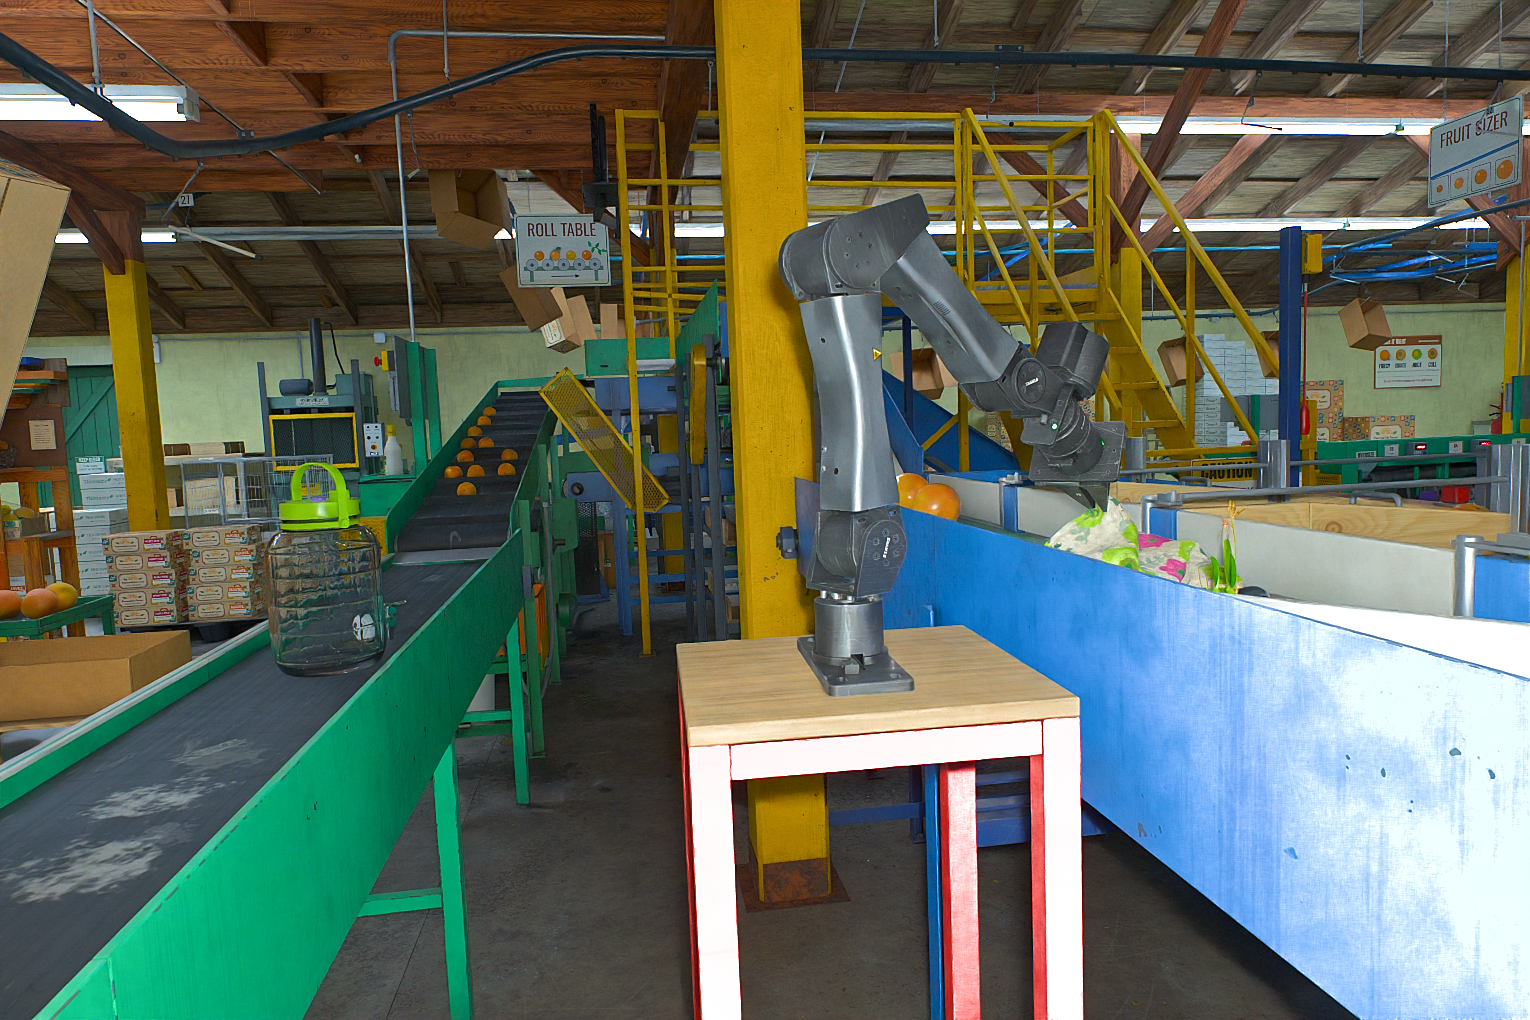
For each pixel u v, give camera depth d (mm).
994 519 2064
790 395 2403
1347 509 1439
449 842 1917
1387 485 1453
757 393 2390
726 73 2323
